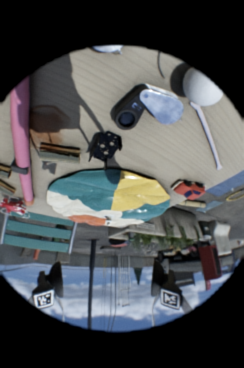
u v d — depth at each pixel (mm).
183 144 192
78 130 173
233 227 3750
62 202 322
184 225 1968
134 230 1423
